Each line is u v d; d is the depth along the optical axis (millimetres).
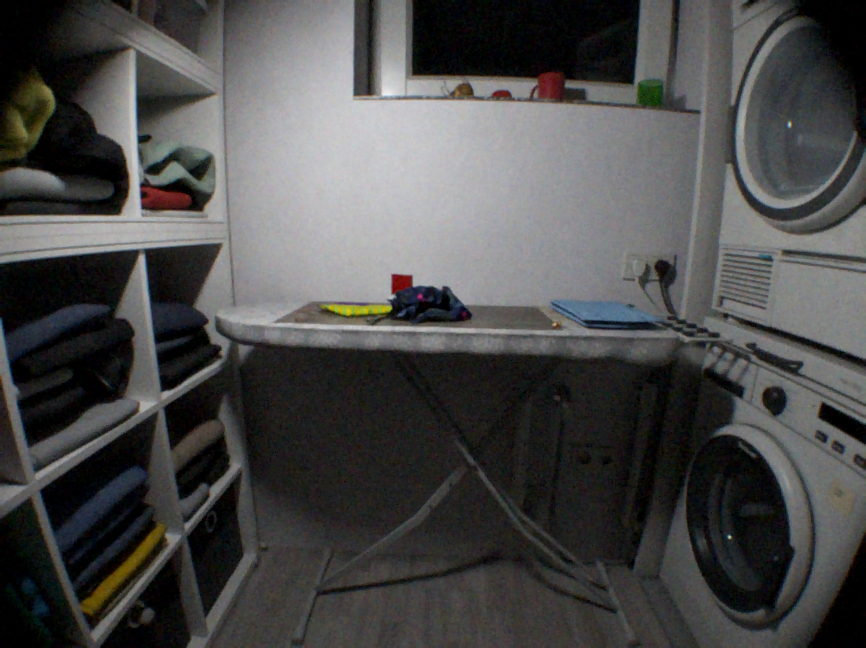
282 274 1279
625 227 1212
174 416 1211
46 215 618
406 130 1174
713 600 1021
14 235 534
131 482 825
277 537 1498
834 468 694
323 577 1370
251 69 1147
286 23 1115
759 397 917
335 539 1489
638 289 1252
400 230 1238
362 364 1336
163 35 822
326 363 1339
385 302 1248
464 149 1181
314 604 1259
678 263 1229
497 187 1201
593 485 1404
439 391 1347
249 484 1360
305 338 923
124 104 763
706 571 1011
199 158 1021
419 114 1164
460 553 1483
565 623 1202
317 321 963
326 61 1138
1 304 836
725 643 940
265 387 1365
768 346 874
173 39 916
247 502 1356
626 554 1352
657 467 1283
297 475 1435
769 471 821
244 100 1167
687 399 1220
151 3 823
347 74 1144
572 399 1337
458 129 1169
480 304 1279
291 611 1226
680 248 1219
